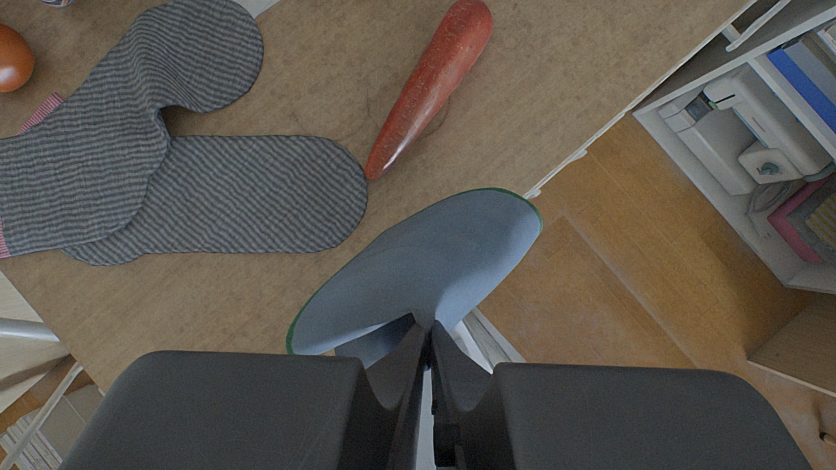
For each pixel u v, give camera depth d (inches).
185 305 12.98
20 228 12.69
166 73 12.08
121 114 12.84
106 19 13.13
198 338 12.96
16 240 12.75
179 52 12.85
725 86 37.77
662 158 46.46
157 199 12.83
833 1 25.43
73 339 12.98
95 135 12.71
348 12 13.10
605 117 13.02
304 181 12.83
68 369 46.37
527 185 12.99
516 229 7.71
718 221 46.36
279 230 12.81
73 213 12.68
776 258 45.60
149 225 12.80
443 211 8.12
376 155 12.08
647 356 46.12
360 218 12.87
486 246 6.98
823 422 45.92
